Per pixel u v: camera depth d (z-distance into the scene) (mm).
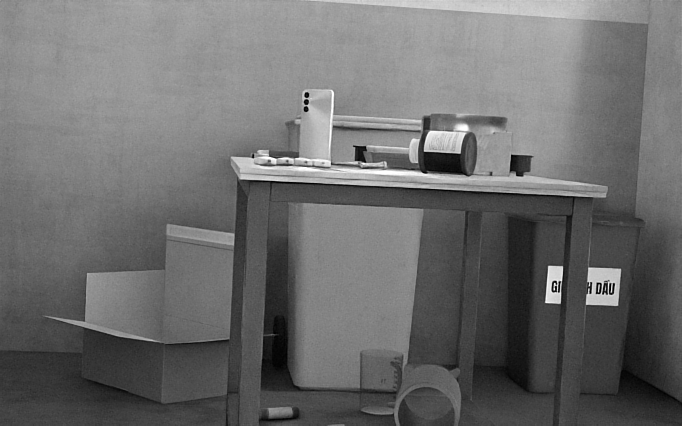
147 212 4458
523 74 4588
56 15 4368
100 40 4393
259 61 4466
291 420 2899
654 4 4568
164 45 4421
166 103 4437
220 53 4447
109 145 4424
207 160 4471
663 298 4344
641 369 4527
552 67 4600
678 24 4322
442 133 2423
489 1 4552
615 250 4151
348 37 4499
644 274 4542
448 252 4605
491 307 4641
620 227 4143
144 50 4414
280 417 2900
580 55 4609
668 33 4413
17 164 4390
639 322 4571
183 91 4442
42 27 4365
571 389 2325
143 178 4448
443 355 4632
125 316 4122
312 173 2214
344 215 3953
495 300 4641
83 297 4454
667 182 4357
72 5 4372
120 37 4400
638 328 4578
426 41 4535
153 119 4436
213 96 4456
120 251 4457
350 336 4002
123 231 4453
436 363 4631
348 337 4001
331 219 3950
